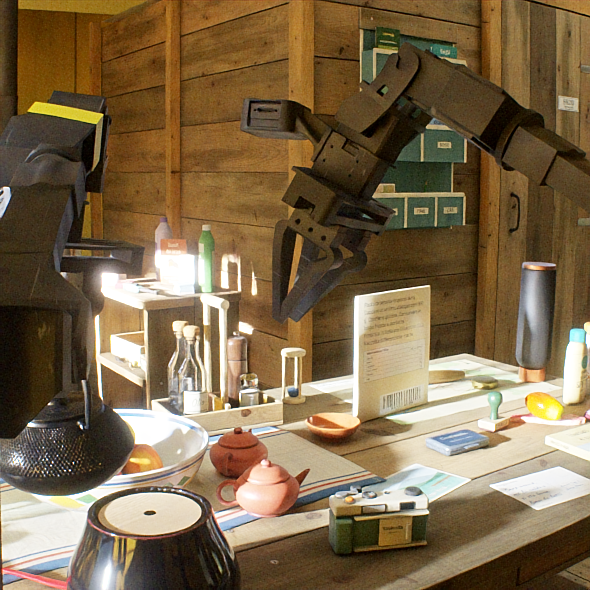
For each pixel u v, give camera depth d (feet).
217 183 10.559
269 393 5.435
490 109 1.653
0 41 11.482
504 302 10.831
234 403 4.837
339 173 1.977
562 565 3.738
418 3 9.488
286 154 9.153
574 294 11.752
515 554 3.137
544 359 5.605
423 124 2.009
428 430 4.649
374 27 8.856
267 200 9.573
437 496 3.676
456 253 10.393
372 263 9.600
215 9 10.244
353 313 9.536
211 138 10.597
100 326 10.656
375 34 8.807
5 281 1.393
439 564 3.017
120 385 10.934
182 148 11.332
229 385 4.838
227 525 3.371
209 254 9.682
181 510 2.649
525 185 10.779
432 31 9.357
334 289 9.327
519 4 10.297
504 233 10.649
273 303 2.031
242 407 4.630
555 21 10.769
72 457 2.014
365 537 3.131
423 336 5.069
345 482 3.856
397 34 8.969
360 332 4.696
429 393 5.424
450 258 10.341
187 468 3.366
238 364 4.814
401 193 9.150
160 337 9.338
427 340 5.099
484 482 3.842
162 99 11.772
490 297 10.641
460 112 1.695
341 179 1.975
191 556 2.460
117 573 2.399
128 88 12.818
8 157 1.799
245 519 3.434
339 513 3.087
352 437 4.538
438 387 5.573
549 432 4.568
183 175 11.372
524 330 5.617
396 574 2.946
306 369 9.042
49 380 1.146
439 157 9.430
